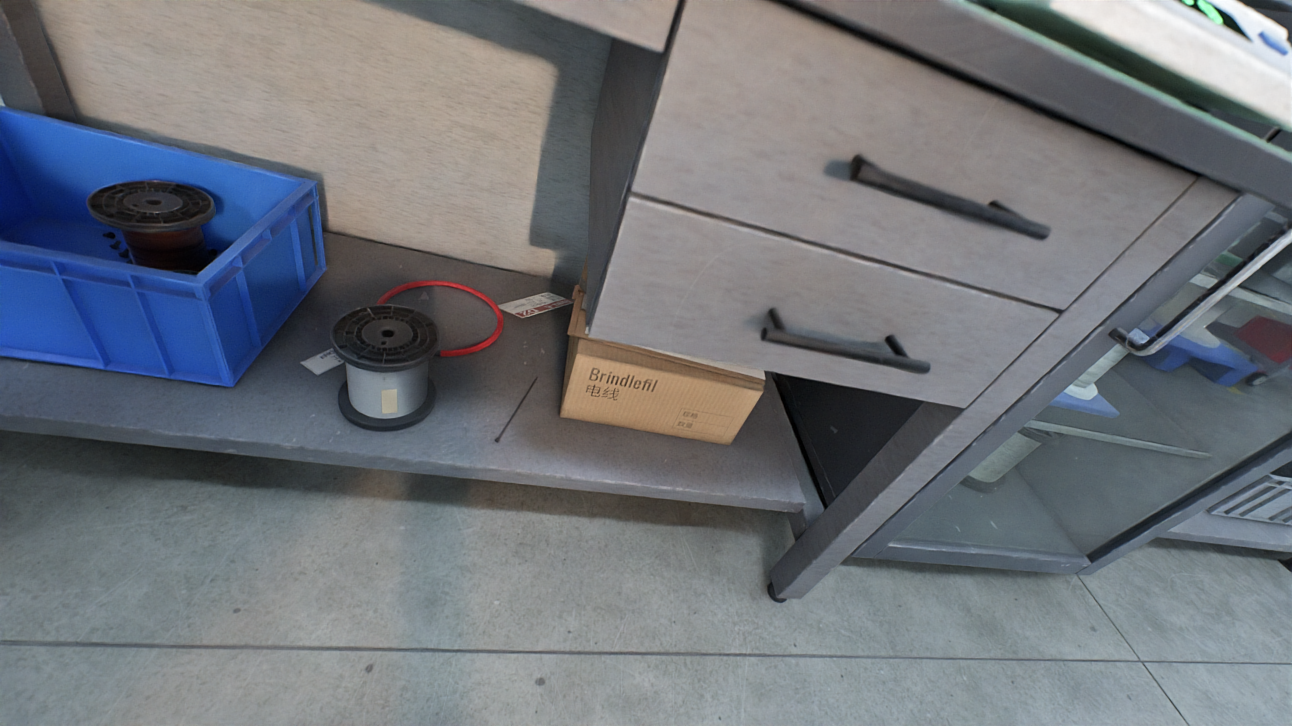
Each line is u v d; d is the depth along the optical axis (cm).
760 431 91.8
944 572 105.3
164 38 77.1
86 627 57.8
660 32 30.7
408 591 71.0
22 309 56.0
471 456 68.8
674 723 68.9
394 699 61.5
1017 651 95.9
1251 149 35.1
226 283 59.2
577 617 75.5
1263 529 137.6
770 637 82.6
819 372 50.0
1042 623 103.2
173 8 74.9
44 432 56.8
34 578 59.5
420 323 68.1
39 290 54.7
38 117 67.9
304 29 78.0
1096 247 43.1
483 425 73.4
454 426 71.7
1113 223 41.7
